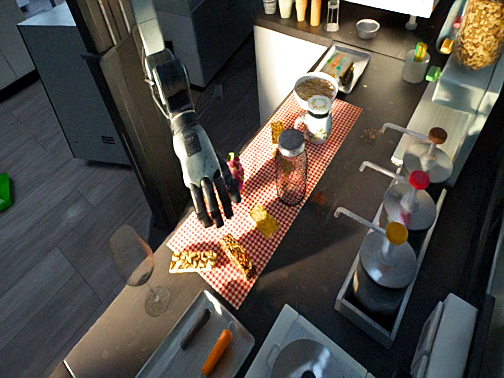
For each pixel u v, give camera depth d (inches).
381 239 24.61
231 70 123.15
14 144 111.96
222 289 30.55
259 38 66.69
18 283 77.85
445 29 48.46
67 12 81.85
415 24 53.86
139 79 50.98
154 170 59.06
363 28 55.25
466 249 29.94
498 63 29.24
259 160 40.16
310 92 43.69
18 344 68.75
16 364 66.28
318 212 34.48
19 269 80.26
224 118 106.08
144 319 29.77
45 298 74.48
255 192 37.16
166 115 26.66
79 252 81.07
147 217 85.12
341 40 54.91
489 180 33.45
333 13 61.12
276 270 31.08
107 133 88.33
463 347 18.63
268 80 71.58
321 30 57.81
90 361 28.11
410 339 25.99
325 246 31.95
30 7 191.71
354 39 54.57
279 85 70.10
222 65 118.49
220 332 28.17
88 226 85.79
